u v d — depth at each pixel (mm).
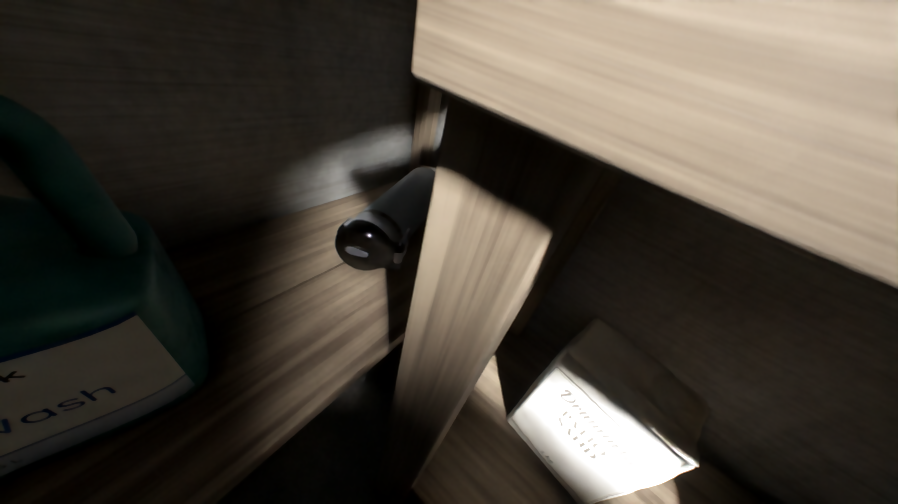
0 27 224
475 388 528
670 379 355
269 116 385
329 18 380
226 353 291
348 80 444
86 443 217
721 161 54
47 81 248
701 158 56
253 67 345
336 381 295
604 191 407
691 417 325
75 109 265
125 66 273
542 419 422
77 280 177
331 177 514
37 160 153
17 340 154
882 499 439
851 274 52
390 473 420
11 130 144
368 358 321
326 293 372
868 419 407
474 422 483
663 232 453
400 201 436
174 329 220
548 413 407
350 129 492
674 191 61
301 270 391
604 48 57
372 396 677
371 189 588
